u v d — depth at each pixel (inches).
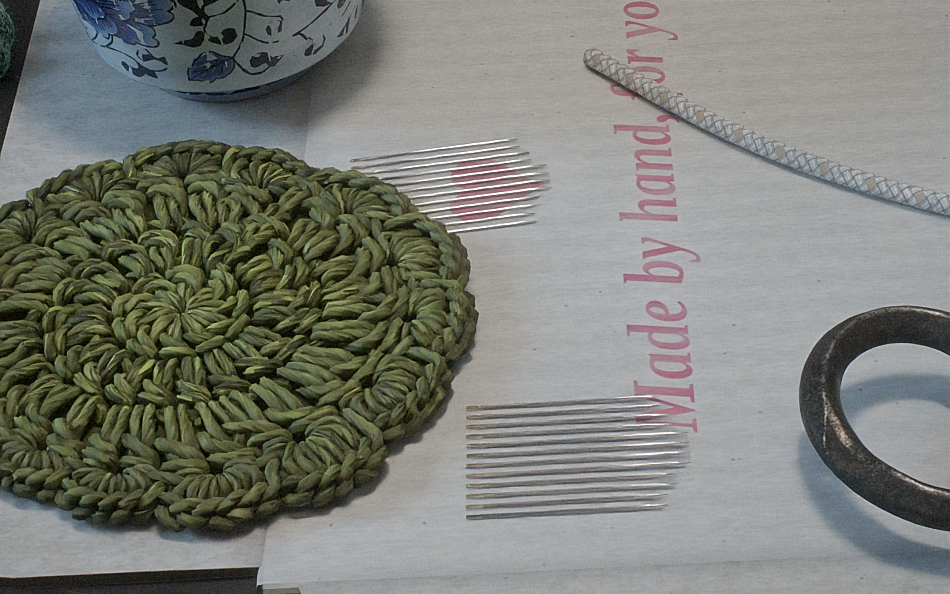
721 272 19.88
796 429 18.41
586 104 21.80
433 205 20.83
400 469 18.38
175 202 20.70
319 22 21.55
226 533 18.00
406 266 19.79
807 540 17.54
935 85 21.65
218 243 20.31
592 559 17.55
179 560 17.82
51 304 19.91
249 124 21.92
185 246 20.19
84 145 21.86
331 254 20.15
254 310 19.61
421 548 17.74
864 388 18.71
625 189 20.81
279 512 18.14
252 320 19.47
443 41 22.72
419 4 23.23
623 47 22.44
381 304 19.46
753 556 17.46
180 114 22.12
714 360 19.07
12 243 20.39
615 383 18.95
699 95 21.78
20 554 17.98
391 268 19.83
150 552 17.90
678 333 19.35
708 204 20.58
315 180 20.78
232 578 17.81
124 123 22.07
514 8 23.06
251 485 18.10
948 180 20.60
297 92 22.27
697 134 21.34
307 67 21.86
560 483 18.15
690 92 21.83
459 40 22.71
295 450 18.25
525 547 17.68
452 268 19.77
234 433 18.51
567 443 18.47
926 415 18.43
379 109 21.96
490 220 20.62
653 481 18.10
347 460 18.12
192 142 21.32
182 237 20.54
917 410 18.48
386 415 18.47
